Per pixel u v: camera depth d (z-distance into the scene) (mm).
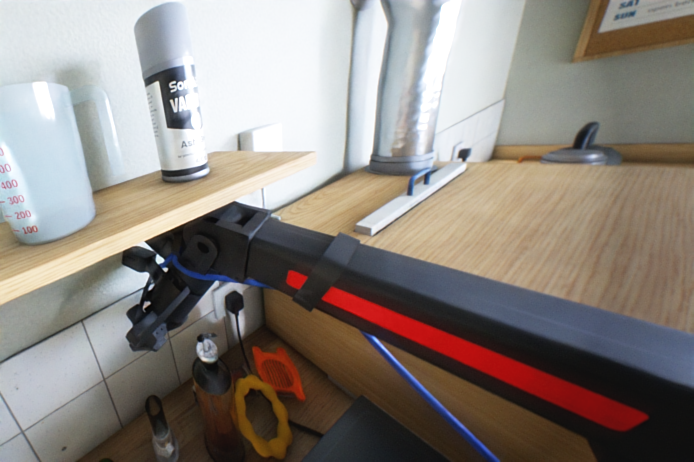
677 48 737
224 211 230
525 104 988
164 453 378
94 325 378
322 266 157
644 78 788
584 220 288
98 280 375
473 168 469
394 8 458
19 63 277
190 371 497
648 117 800
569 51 878
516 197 357
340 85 538
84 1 292
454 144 875
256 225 202
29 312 339
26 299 333
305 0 444
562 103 920
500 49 909
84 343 376
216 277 243
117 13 311
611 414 93
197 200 209
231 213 228
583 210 303
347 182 545
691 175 315
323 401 415
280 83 458
